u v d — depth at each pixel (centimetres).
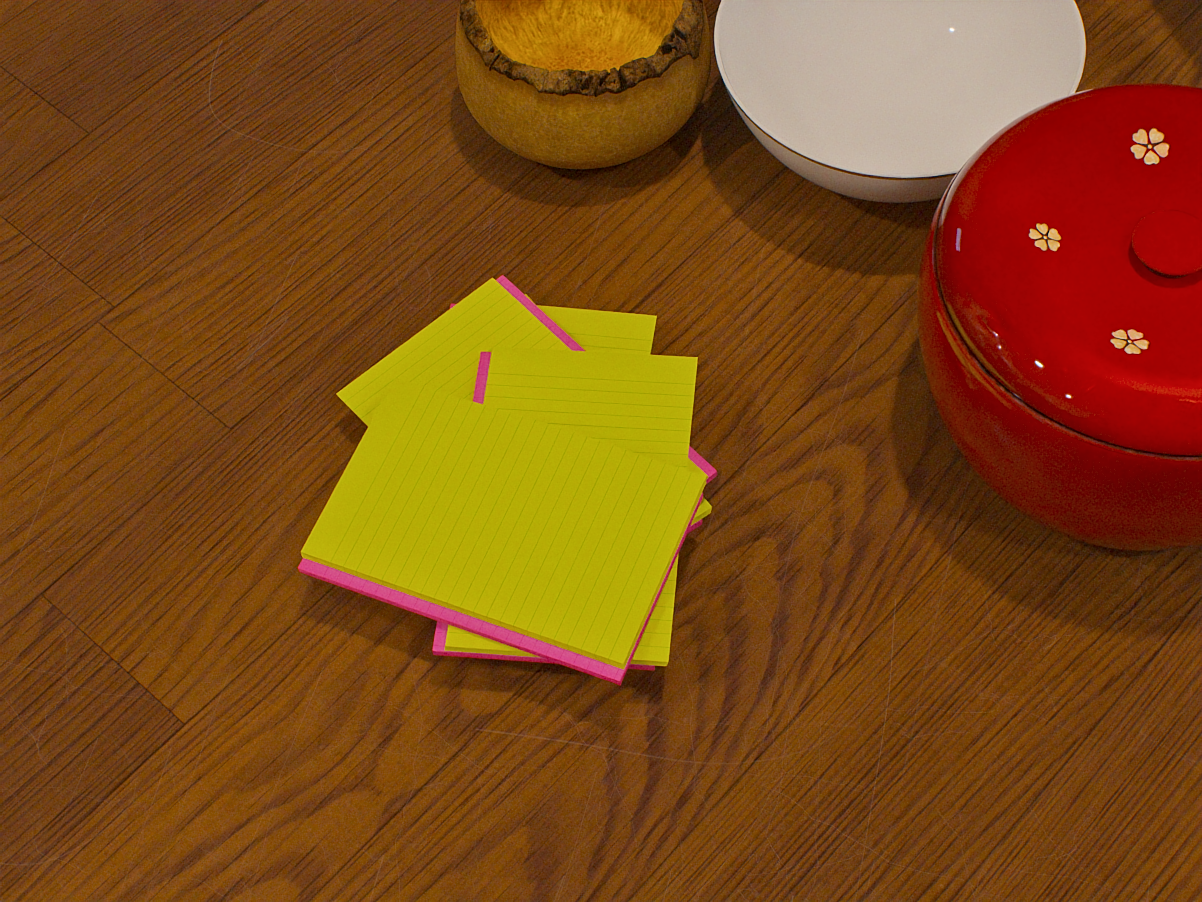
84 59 137.2
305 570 109.4
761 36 128.9
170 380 122.2
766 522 114.9
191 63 136.6
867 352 121.1
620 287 124.6
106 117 134.2
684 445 112.2
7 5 140.4
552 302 124.2
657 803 105.8
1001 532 113.9
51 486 118.4
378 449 112.4
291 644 111.9
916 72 131.3
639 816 105.5
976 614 111.1
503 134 124.8
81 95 135.4
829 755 106.9
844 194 121.5
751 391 119.9
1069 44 123.5
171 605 113.6
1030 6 127.1
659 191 128.6
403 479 111.2
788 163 120.7
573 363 115.6
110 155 132.4
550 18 133.6
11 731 109.8
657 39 132.4
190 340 123.8
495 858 104.6
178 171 131.3
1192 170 106.7
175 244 128.0
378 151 131.5
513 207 128.4
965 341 102.4
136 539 116.1
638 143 124.2
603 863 104.2
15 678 111.5
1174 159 107.0
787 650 110.4
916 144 128.6
